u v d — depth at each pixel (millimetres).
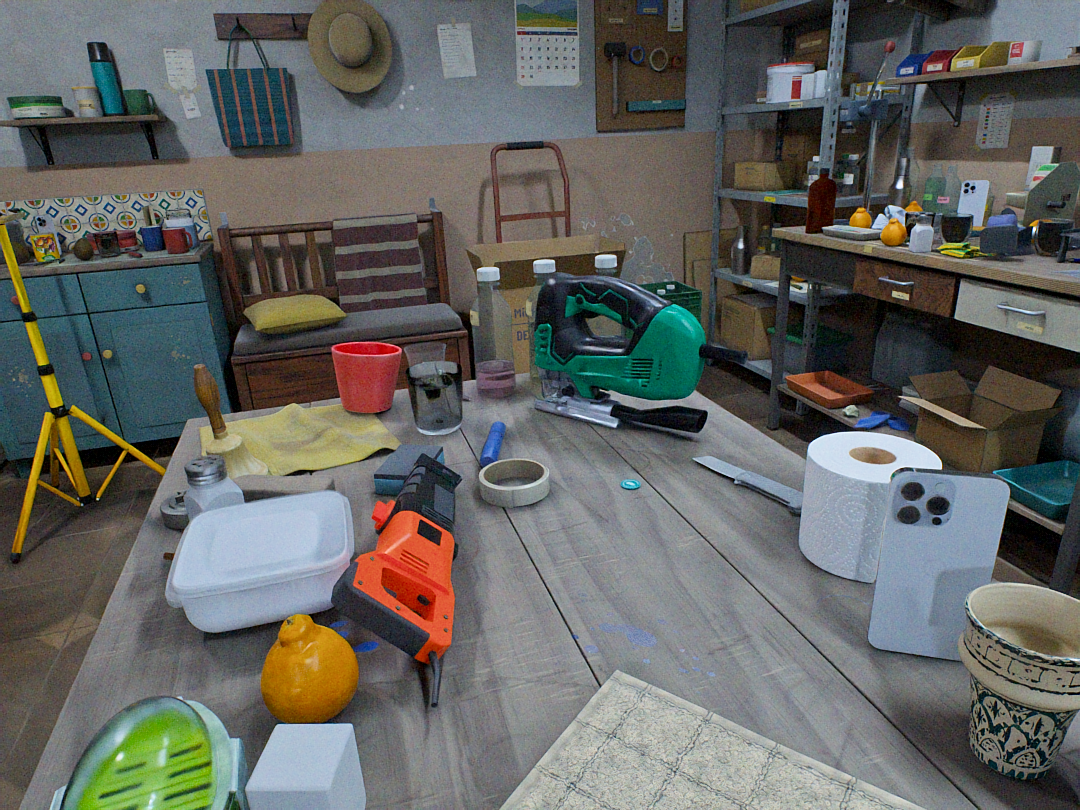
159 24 2790
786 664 570
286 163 3085
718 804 449
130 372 2752
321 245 3239
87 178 2893
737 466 902
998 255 1943
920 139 2688
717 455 937
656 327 938
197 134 2952
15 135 2776
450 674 576
